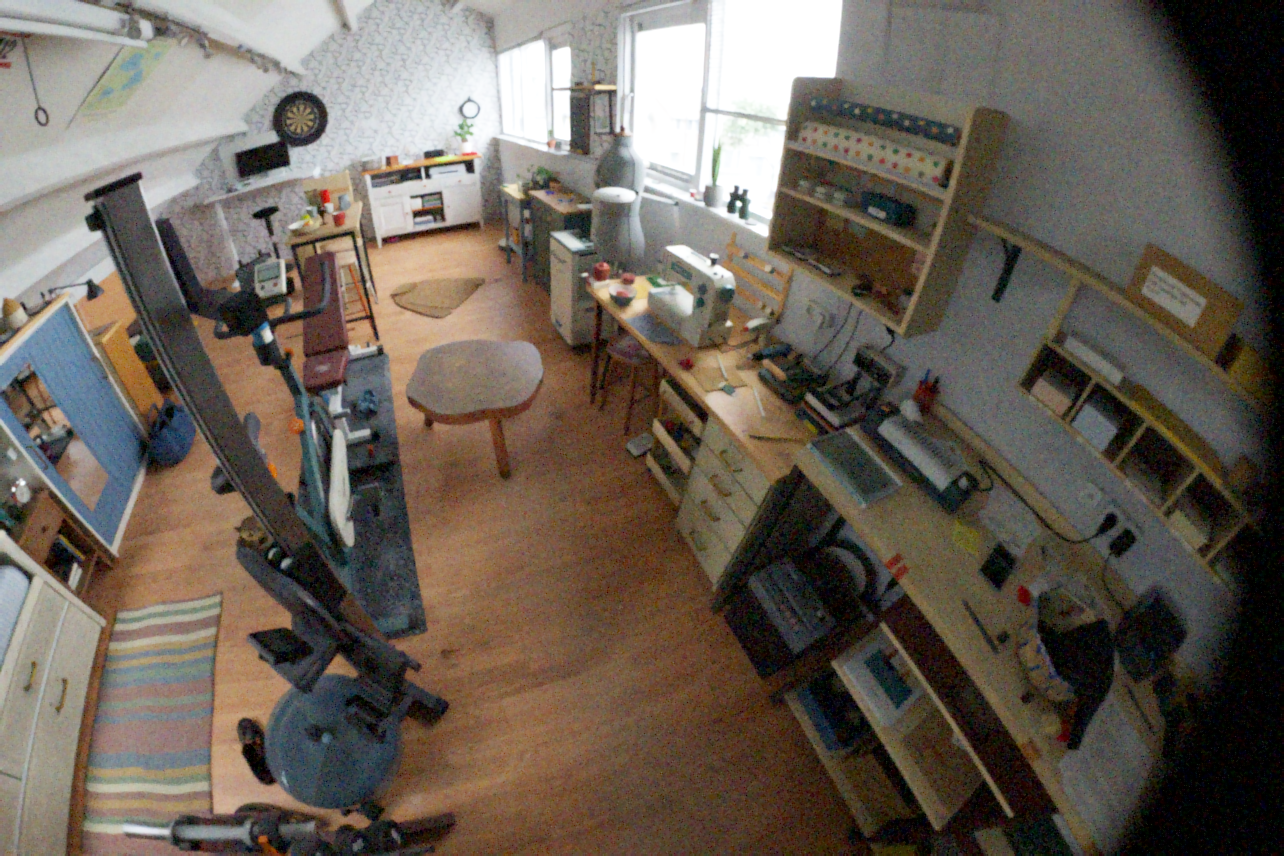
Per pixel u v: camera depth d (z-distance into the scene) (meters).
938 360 1.003
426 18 3.916
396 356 3.078
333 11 3.008
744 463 1.265
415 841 0.941
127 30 0.754
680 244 2.083
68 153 1.306
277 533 0.746
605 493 2.044
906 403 1.011
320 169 4.643
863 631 0.803
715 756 1.102
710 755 1.108
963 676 0.521
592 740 1.199
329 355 2.214
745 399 1.390
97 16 0.629
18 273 1.542
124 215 0.377
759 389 1.429
